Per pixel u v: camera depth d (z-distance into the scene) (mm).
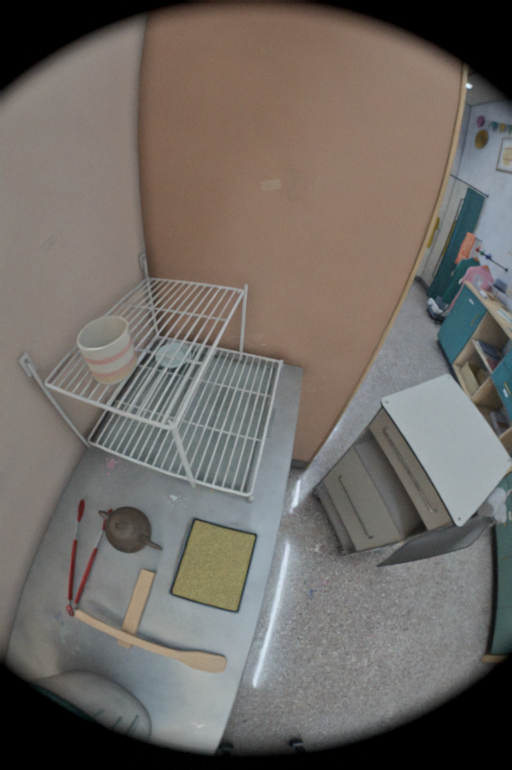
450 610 746
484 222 1944
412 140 312
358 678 561
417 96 222
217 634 335
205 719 167
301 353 837
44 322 388
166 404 721
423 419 661
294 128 371
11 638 171
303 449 1284
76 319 481
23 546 334
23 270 300
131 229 571
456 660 461
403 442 648
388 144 341
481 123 1238
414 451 584
